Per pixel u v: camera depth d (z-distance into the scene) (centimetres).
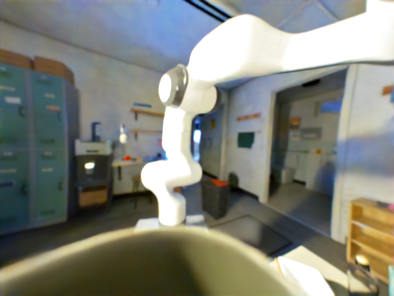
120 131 233.7
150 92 251.7
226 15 133.5
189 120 49.0
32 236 152.7
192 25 155.4
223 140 337.6
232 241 9.3
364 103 146.3
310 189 335.0
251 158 270.0
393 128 132.4
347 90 155.7
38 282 7.6
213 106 45.3
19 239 149.4
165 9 139.5
